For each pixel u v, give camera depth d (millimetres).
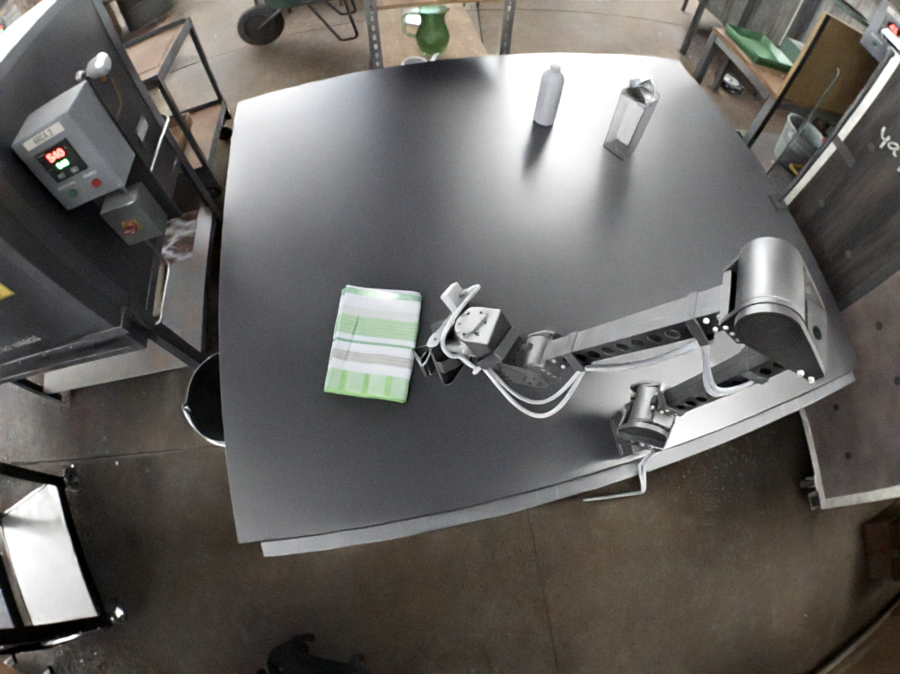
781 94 1153
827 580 1313
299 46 2488
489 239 985
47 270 709
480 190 1037
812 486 1388
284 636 1302
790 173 1889
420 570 1412
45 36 539
